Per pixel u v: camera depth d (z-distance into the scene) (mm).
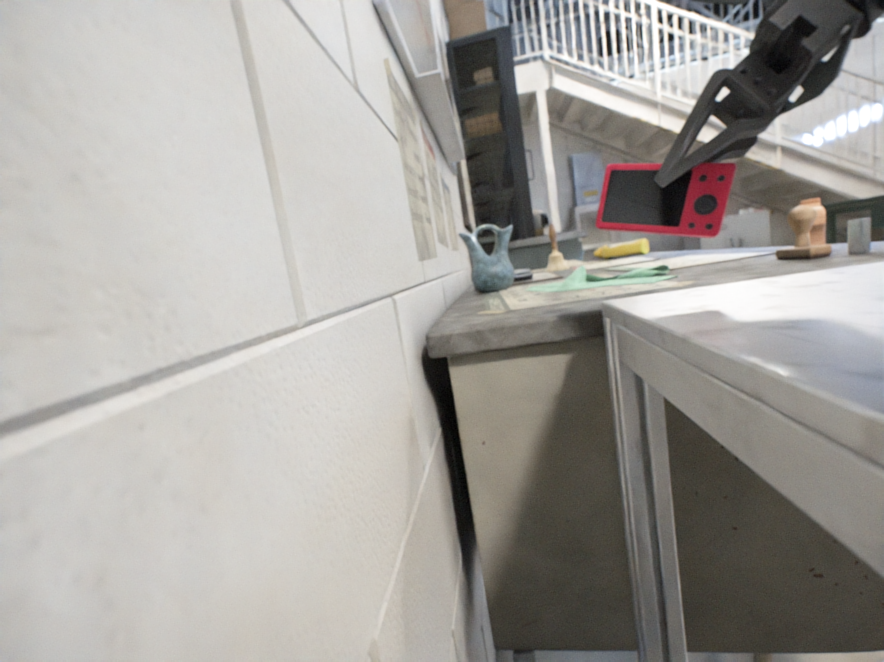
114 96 124
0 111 94
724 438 206
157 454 121
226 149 175
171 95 147
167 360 130
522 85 4789
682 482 481
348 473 252
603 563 513
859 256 522
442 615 440
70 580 95
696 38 4542
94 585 100
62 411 99
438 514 487
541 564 526
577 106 5203
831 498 140
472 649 593
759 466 179
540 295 677
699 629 509
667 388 273
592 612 527
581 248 2463
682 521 489
